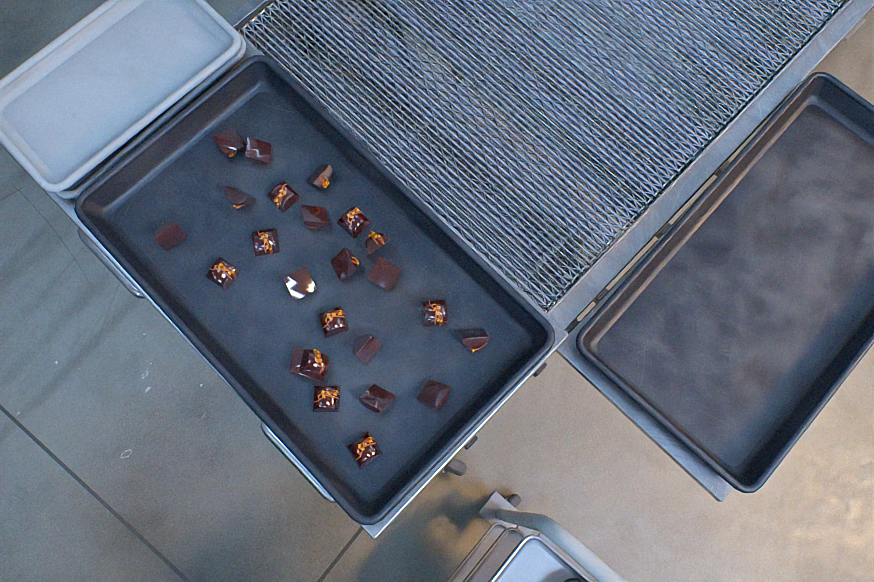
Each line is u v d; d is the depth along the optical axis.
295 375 0.782
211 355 0.755
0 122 0.837
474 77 0.999
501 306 0.798
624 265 0.934
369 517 0.712
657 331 0.924
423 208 0.799
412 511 1.687
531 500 1.694
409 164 0.964
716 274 0.945
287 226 0.828
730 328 0.925
